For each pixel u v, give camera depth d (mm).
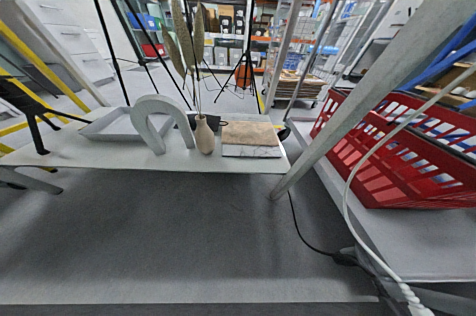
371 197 325
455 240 297
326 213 478
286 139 824
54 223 407
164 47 2753
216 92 1440
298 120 700
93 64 1297
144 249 371
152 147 374
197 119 314
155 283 322
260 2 1743
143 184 528
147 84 1525
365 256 274
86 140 441
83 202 461
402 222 321
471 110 1274
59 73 1090
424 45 117
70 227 401
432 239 296
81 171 559
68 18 1091
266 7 2034
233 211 465
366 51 1994
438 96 131
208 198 497
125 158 389
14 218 412
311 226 441
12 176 373
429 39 113
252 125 536
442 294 167
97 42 1478
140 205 463
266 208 480
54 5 1004
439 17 103
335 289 330
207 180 559
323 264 367
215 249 379
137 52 716
